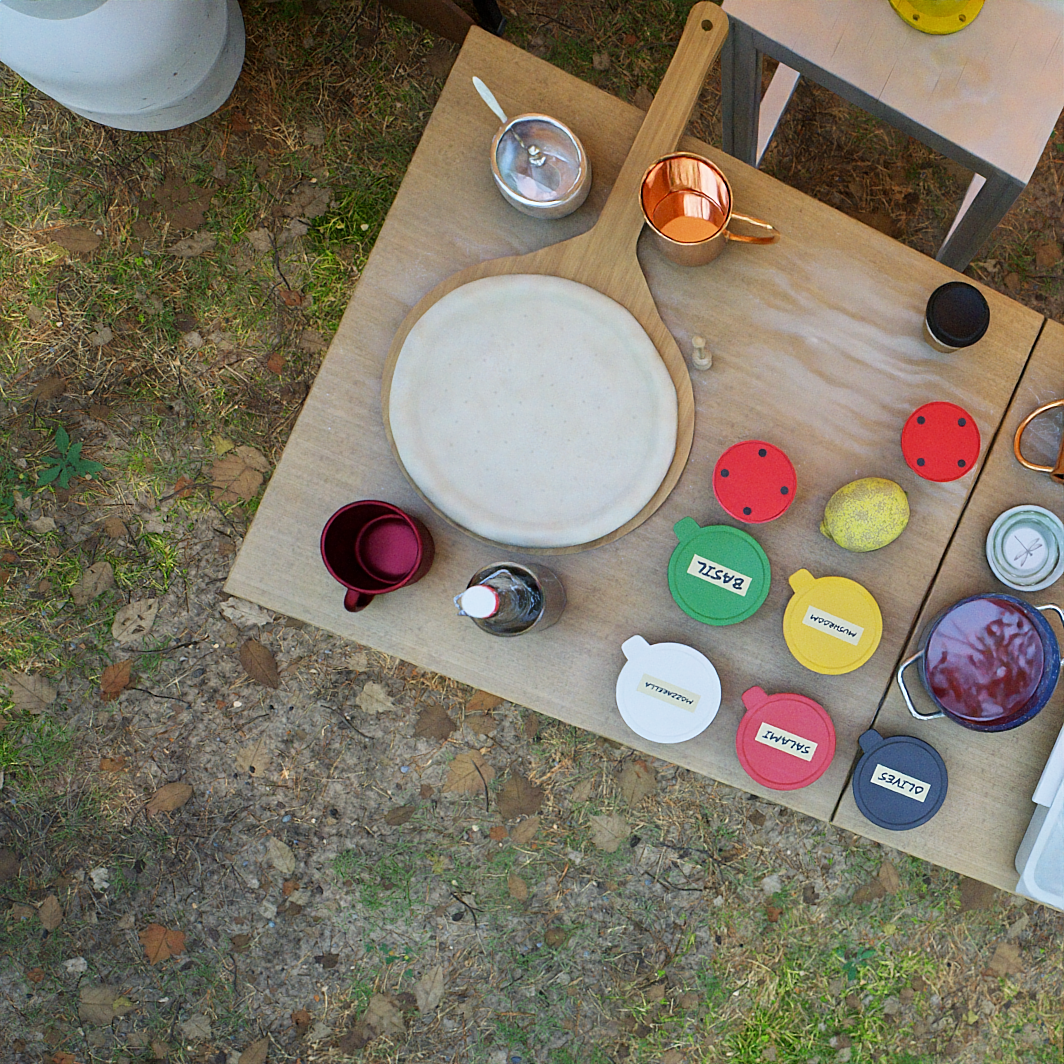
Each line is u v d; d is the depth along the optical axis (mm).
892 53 1413
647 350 1232
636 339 1229
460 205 1211
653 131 1232
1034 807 1388
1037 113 1455
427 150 1201
